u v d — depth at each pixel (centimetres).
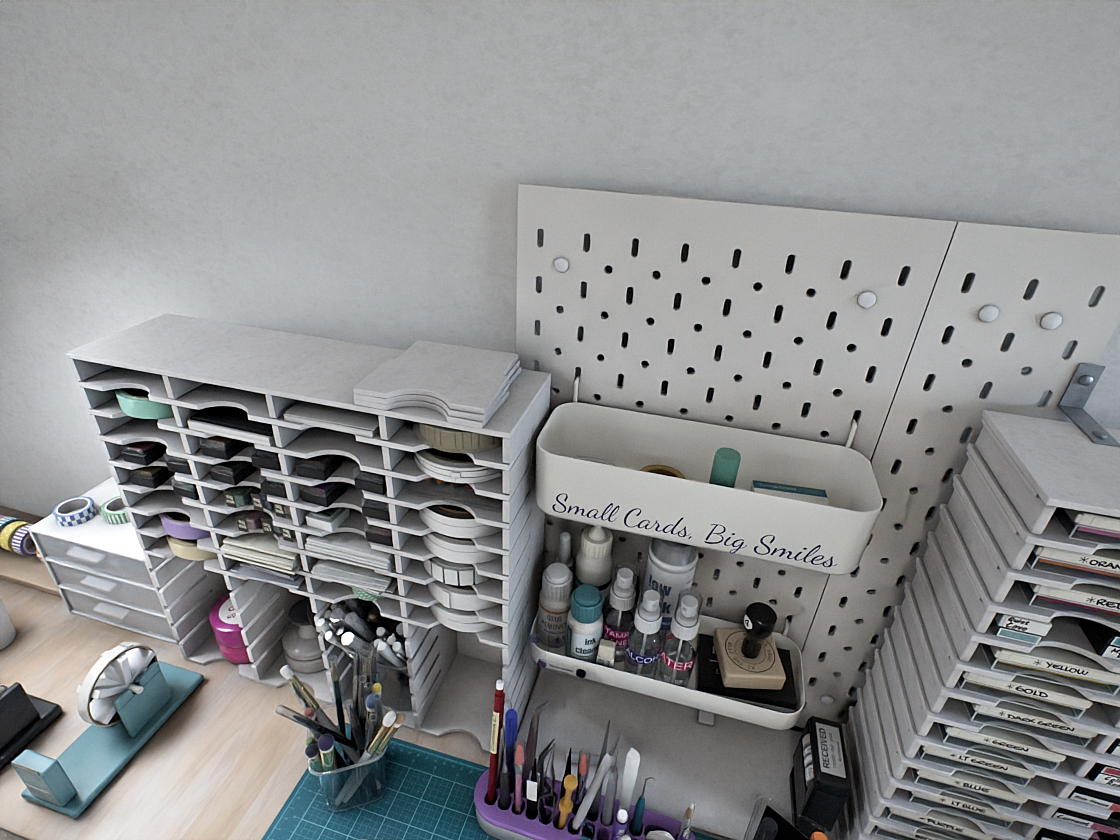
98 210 64.9
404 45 48.7
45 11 55.8
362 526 56.8
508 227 53.4
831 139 43.7
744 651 57.9
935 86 40.7
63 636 76.3
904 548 54.8
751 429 53.4
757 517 46.1
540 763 55.2
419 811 59.6
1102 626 39.6
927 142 42.2
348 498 55.7
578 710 69.8
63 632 76.8
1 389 84.1
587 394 56.3
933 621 47.3
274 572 61.5
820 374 49.5
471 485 49.0
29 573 83.7
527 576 58.9
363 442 53.5
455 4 46.3
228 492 57.4
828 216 43.9
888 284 44.9
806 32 41.2
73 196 64.9
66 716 67.1
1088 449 40.1
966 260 42.8
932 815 50.8
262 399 53.6
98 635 76.6
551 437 55.6
